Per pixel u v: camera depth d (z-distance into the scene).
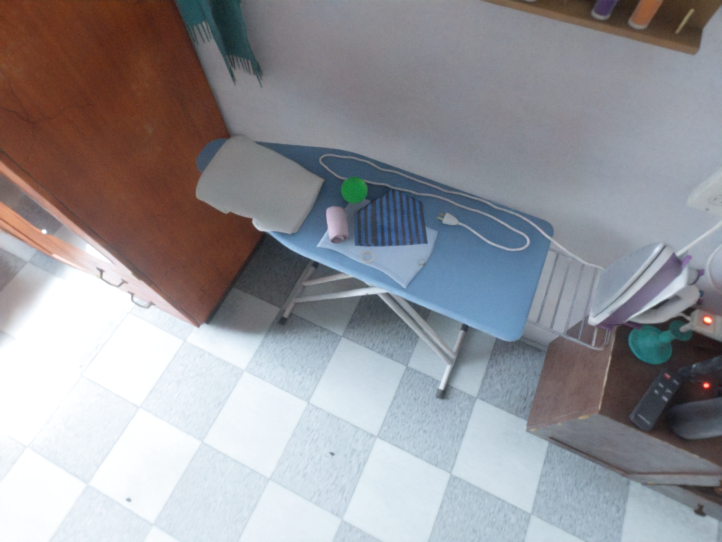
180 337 1.759
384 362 1.702
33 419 1.618
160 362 1.712
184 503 1.484
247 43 0.956
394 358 1.709
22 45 0.737
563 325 1.519
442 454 1.547
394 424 1.595
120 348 1.740
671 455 1.066
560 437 1.383
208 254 1.541
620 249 1.064
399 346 1.731
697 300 0.756
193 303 1.575
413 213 1.006
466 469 1.523
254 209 1.005
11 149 0.786
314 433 1.584
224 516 1.465
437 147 1.045
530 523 1.446
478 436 1.573
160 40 0.996
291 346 1.736
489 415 1.606
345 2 0.823
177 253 1.369
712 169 0.781
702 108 0.700
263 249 1.945
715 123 0.711
